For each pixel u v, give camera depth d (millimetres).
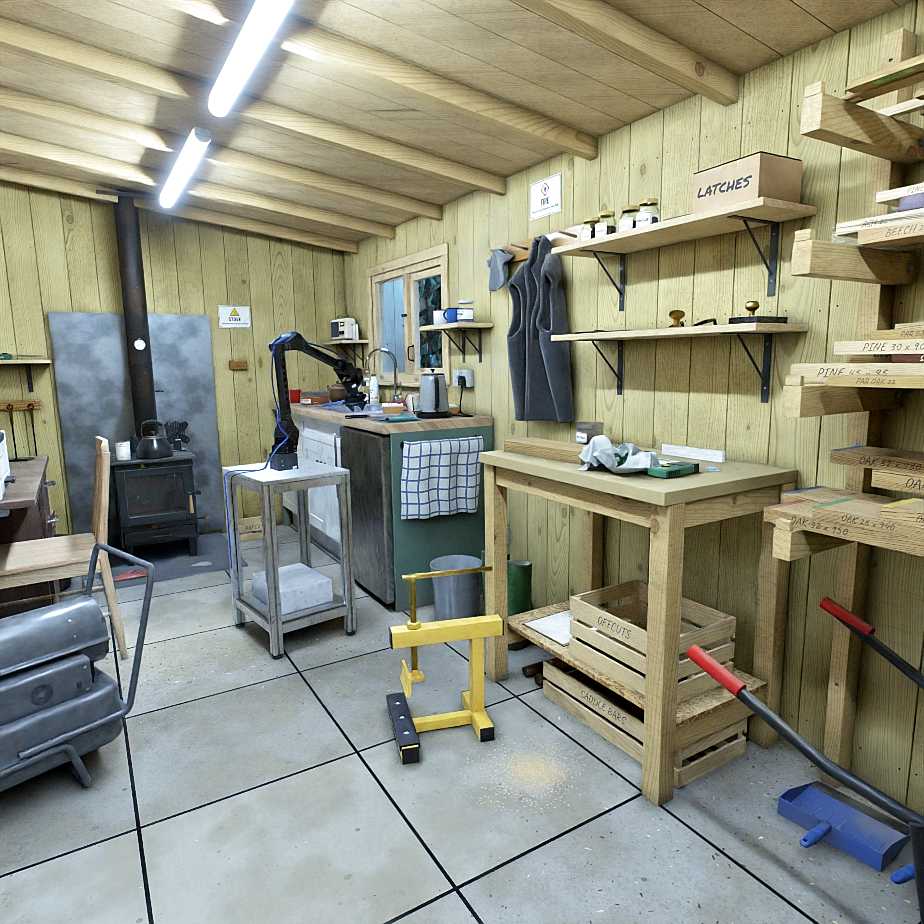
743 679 1916
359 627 2852
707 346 2051
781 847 1543
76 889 1449
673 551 1586
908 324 1448
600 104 2114
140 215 3958
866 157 1597
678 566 1604
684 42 1724
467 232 3201
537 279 2567
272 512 2466
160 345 4080
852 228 1381
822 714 1836
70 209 3767
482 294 3138
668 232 1930
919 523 1219
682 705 1778
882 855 1459
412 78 1970
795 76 1729
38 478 2533
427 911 1378
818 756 1198
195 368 4206
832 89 1651
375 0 1659
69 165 3039
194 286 4169
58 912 1389
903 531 1237
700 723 1755
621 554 2479
